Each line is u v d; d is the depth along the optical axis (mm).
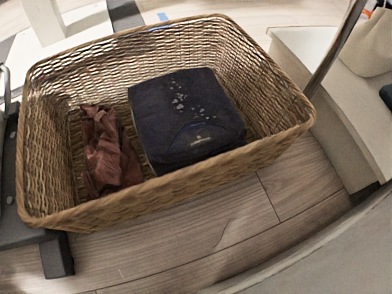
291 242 384
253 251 377
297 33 506
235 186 439
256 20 768
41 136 338
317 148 489
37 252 351
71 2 876
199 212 412
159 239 385
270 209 417
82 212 224
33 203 251
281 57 525
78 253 361
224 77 537
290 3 898
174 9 788
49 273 293
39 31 583
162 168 382
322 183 445
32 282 318
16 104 365
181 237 388
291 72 510
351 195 431
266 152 325
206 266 363
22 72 581
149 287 341
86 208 224
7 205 298
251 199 427
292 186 441
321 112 455
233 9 806
